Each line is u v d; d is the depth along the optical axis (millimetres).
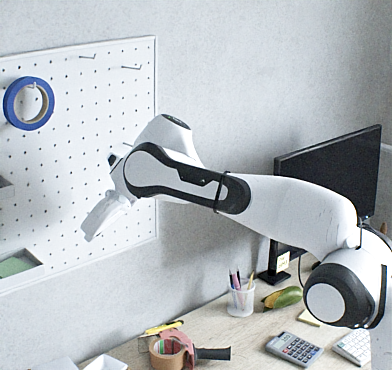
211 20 1473
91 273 1454
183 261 1685
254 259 1929
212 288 1820
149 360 1505
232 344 1581
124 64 1299
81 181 1317
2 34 1091
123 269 1528
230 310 1716
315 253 921
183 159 1053
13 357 1350
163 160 985
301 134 1899
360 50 2009
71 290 1424
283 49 1707
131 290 1573
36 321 1372
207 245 1737
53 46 1185
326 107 1957
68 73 1205
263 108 1724
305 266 1995
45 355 1423
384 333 833
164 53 1402
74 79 1220
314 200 884
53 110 1148
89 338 1516
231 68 1579
